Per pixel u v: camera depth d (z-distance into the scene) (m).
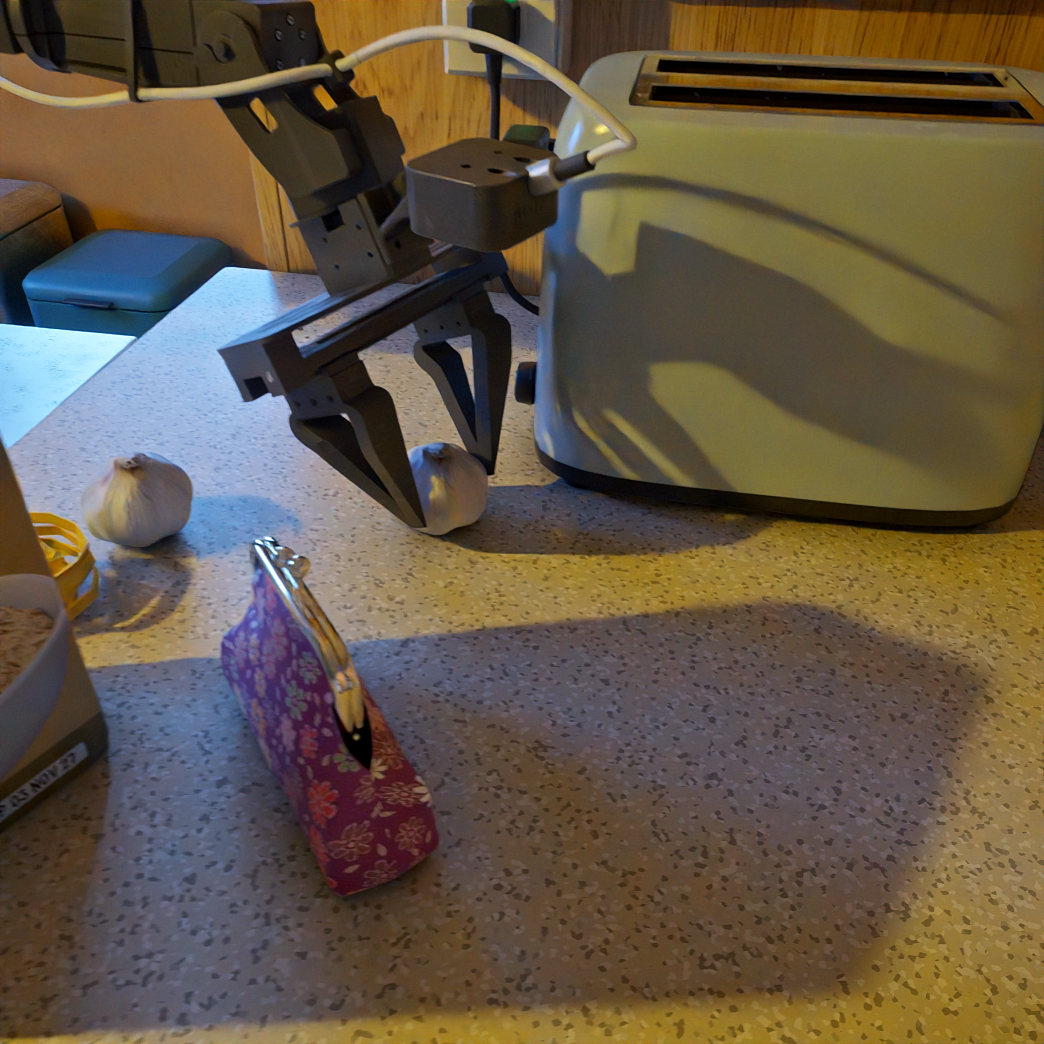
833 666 0.419
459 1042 0.291
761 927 0.322
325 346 0.404
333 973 0.308
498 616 0.442
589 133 0.421
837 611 0.447
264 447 0.555
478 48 0.575
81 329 1.771
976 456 0.464
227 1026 0.295
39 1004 0.300
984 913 0.327
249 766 0.373
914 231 0.407
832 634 0.435
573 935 0.319
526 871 0.337
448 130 0.675
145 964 0.310
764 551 0.483
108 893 0.330
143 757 0.376
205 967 0.309
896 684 0.411
